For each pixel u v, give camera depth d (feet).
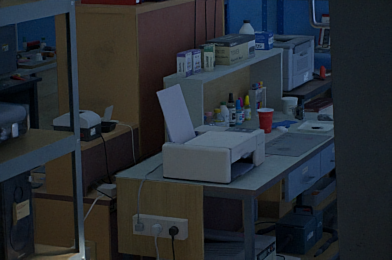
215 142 14.756
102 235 15.316
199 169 14.564
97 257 15.423
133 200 14.935
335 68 5.994
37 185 15.865
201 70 16.774
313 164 16.594
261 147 15.426
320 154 16.872
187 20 17.917
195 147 14.541
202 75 16.329
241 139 14.902
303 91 19.848
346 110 6.056
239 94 18.855
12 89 21.082
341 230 6.331
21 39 26.578
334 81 6.024
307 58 20.485
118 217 15.086
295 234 17.751
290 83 19.743
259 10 23.958
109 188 15.297
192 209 14.595
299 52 20.068
